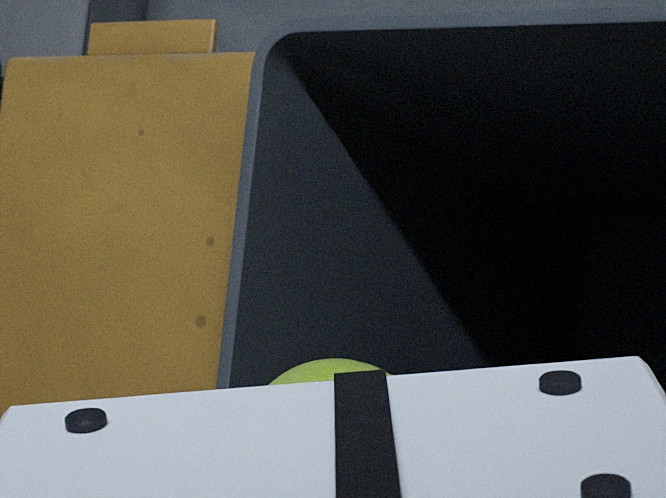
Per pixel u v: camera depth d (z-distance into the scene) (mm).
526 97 1171
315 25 1053
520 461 197
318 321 1149
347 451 198
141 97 1210
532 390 221
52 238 1231
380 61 1113
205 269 1159
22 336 1232
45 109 1253
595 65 1057
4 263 1251
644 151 1314
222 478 200
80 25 1885
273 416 220
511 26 986
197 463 206
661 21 938
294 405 223
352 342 1196
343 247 1178
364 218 1205
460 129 1308
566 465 195
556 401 216
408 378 230
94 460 210
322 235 1149
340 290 1176
